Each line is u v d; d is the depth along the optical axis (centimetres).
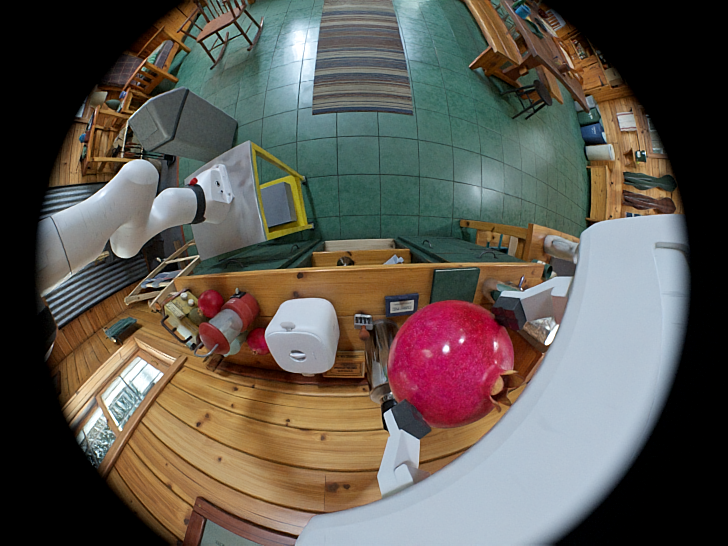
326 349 33.4
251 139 86.1
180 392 33.2
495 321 7.7
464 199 112.8
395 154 99.8
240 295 39.2
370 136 94.0
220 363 53.3
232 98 64.1
